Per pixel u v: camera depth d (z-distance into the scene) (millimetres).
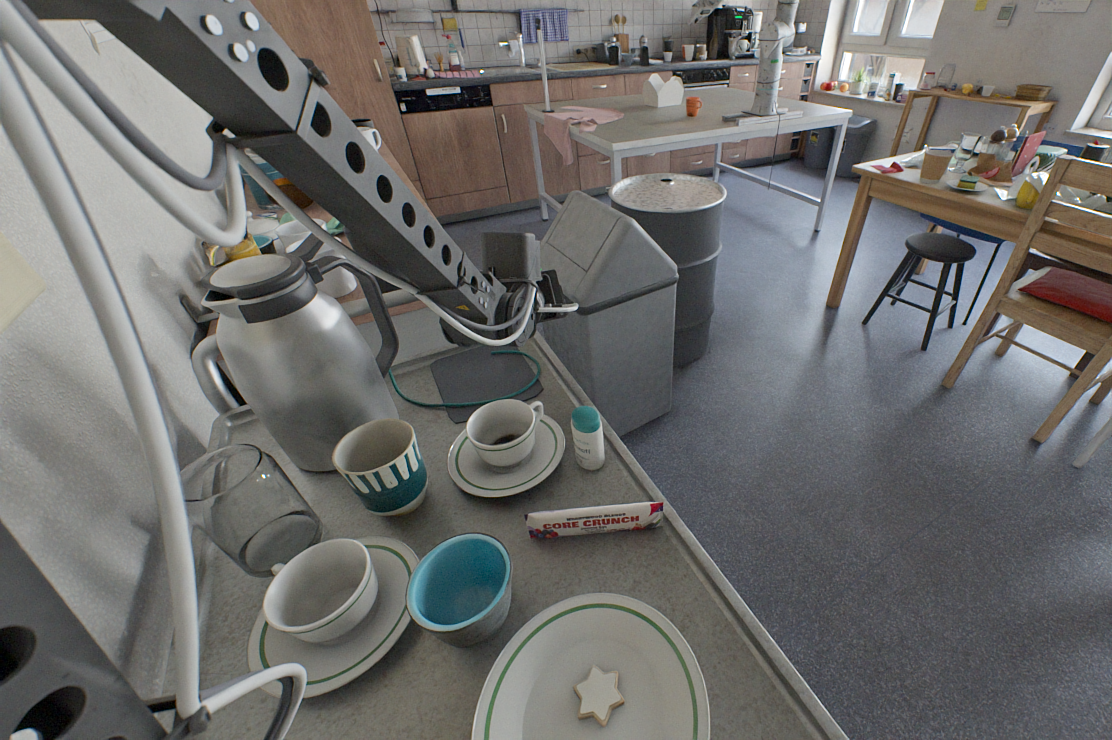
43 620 128
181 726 161
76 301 531
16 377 417
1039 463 1673
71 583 395
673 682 395
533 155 3279
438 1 3173
